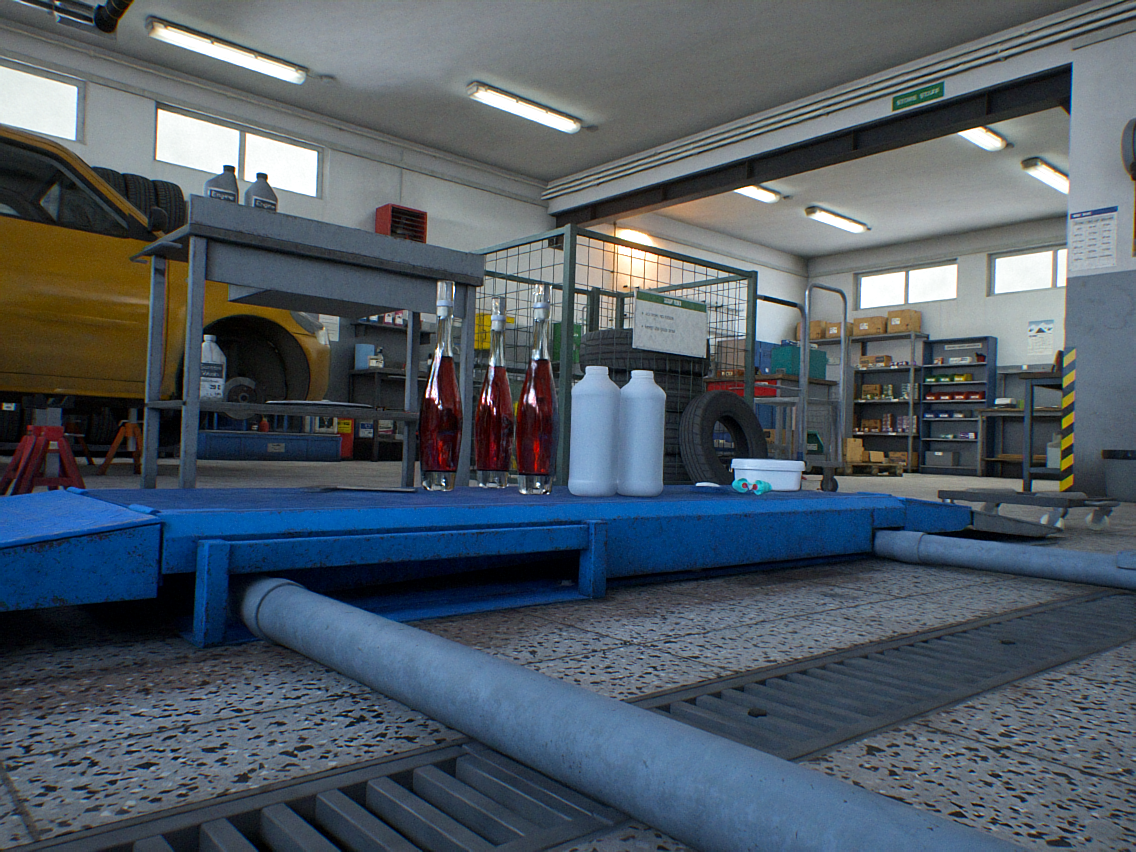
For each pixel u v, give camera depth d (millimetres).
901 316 12239
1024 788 584
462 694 596
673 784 448
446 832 488
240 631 947
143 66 7387
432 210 9265
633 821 509
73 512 965
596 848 472
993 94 6528
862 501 1787
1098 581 1494
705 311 3696
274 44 6965
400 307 3137
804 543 1627
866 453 9311
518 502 1259
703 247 12158
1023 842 502
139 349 4132
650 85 7472
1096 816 544
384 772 570
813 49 6720
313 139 8350
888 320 12392
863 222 11620
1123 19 5774
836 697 786
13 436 6286
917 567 1728
